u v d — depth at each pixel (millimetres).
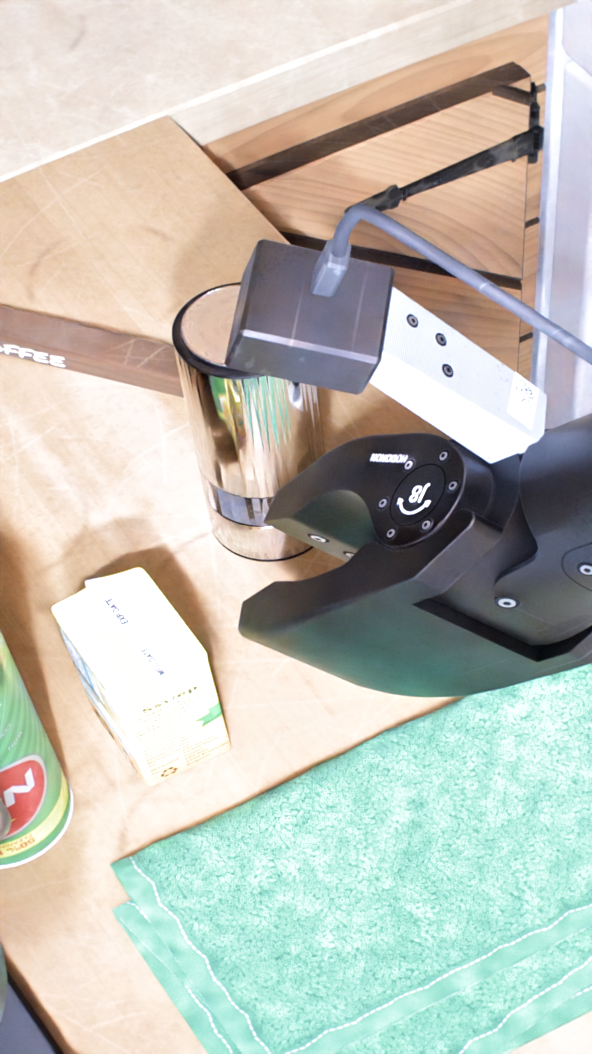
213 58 1142
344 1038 808
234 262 1055
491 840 854
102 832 881
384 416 995
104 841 879
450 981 820
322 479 733
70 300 1047
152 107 1122
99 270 1057
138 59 1145
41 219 1080
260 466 875
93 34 1160
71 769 899
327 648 719
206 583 949
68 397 1012
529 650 707
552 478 647
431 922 835
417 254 1364
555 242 1469
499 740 877
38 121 1122
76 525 970
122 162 1100
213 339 820
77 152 1106
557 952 828
